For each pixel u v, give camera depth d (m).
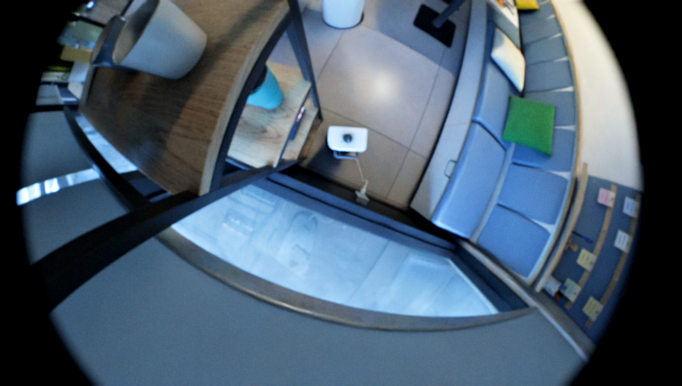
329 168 1.259
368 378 0.098
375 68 1.103
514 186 0.707
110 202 0.118
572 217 0.261
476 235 0.925
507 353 0.107
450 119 1.049
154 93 0.141
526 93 0.631
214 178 0.194
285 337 0.123
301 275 1.452
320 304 0.175
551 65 0.343
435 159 1.110
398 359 0.125
